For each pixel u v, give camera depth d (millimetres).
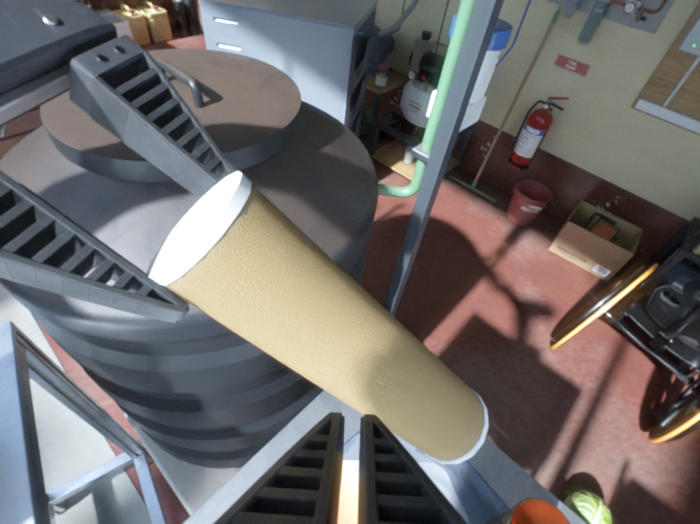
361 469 100
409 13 2543
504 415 1680
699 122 1846
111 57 182
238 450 1027
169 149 188
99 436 1457
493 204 2738
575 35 2072
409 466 101
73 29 173
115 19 3797
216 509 538
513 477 607
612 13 1905
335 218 639
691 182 2038
